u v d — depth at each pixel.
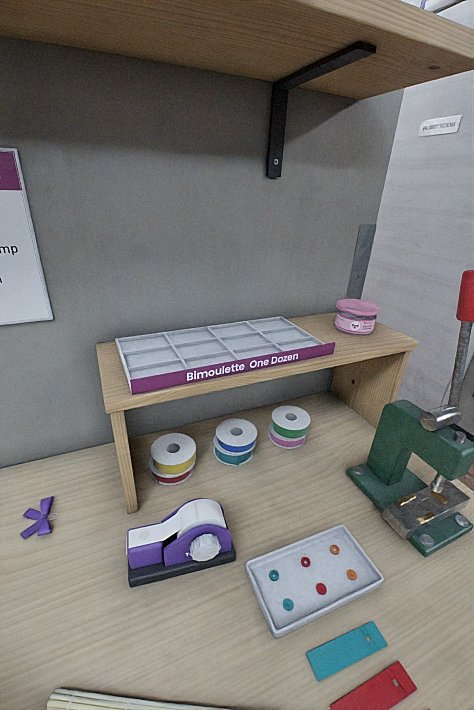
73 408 0.535
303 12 0.261
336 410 0.702
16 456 0.531
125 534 0.434
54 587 0.371
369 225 0.615
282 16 0.269
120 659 0.316
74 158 0.393
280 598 0.368
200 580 0.386
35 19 0.286
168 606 0.360
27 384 0.488
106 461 0.548
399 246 1.919
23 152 0.371
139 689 0.296
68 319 0.472
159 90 0.397
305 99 0.471
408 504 0.452
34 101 0.356
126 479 0.431
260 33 0.301
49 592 0.366
